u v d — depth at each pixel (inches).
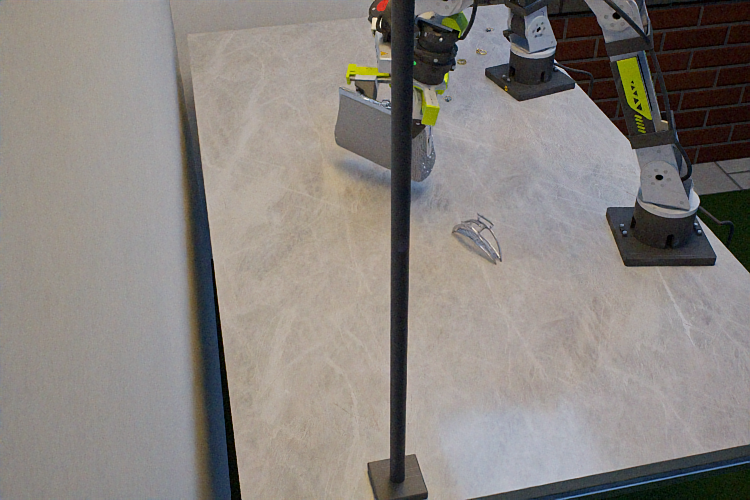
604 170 61.32
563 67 72.95
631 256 52.36
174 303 43.72
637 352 46.58
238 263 53.16
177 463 35.02
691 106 113.45
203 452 50.19
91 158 23.28
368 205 58.09
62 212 18.41
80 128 22.13
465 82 72.63
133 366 26.06
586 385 44.68
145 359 29.15
